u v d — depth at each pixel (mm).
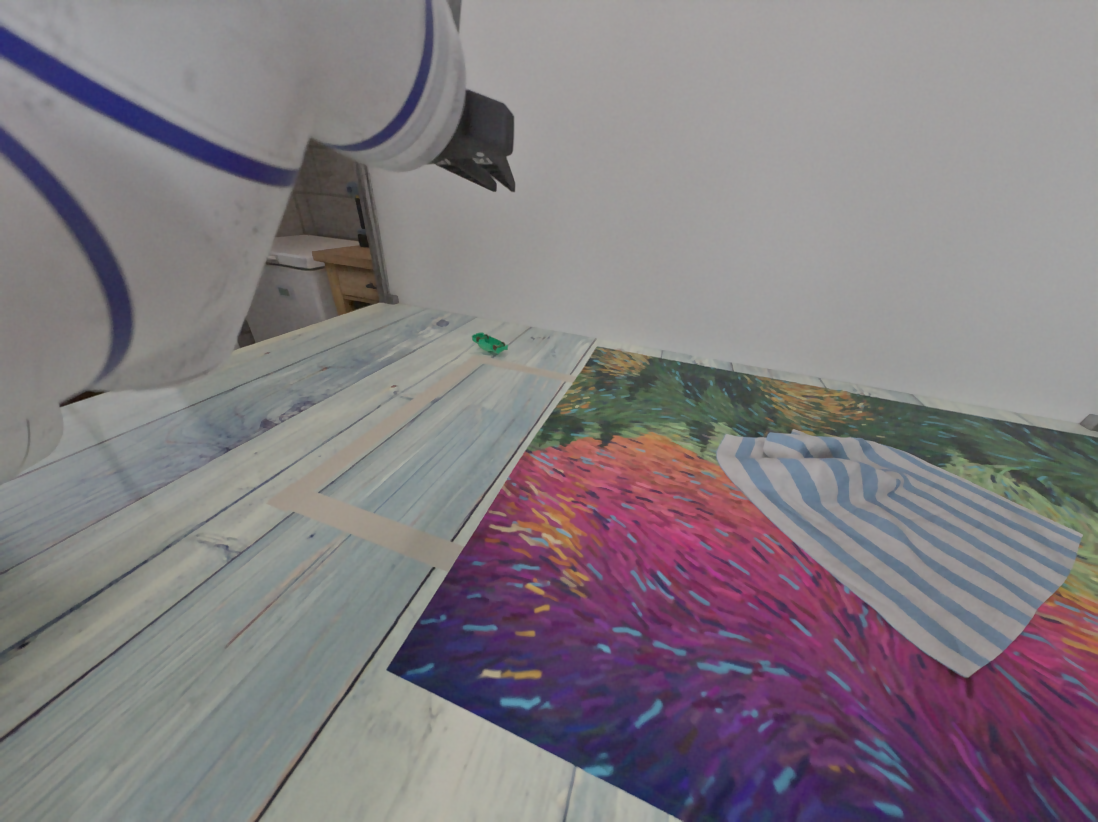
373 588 375
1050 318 711
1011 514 523
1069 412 771
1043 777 279
